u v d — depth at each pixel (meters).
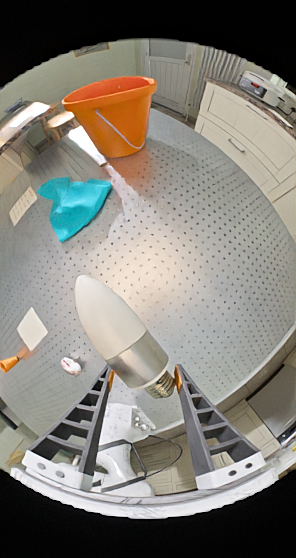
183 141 0.413
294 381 0.693
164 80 0.628
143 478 0.116
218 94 0.331
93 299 0.101
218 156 0.405
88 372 0.402
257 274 0.395
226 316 0.396
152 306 0.401
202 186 0.404
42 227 0.414
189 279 0.400
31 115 0.225
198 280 0.412
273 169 0.552
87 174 0.416
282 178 0.538
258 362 0.389
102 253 0.407
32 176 0.421
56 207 0.402
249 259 0.397
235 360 0.392
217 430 0.051
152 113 0.415
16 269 0.414
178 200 0.405
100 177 0.417
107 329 0.094
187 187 0.405
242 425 0.729
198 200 0.403
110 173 0.411
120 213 0.408
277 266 0.394
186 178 0.405
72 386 0.402
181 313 0.399
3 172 0.355
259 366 0.391
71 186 0.383
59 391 0.403
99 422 0.059
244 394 1.067
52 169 0.419
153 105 1.150
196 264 0.401
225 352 0.394
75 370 0.359
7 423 0.618
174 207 0.405
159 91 0.878
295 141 0.246
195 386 0.090
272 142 0.397
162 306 0.401
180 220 0.403
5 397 0.410
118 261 0.405
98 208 0.391
